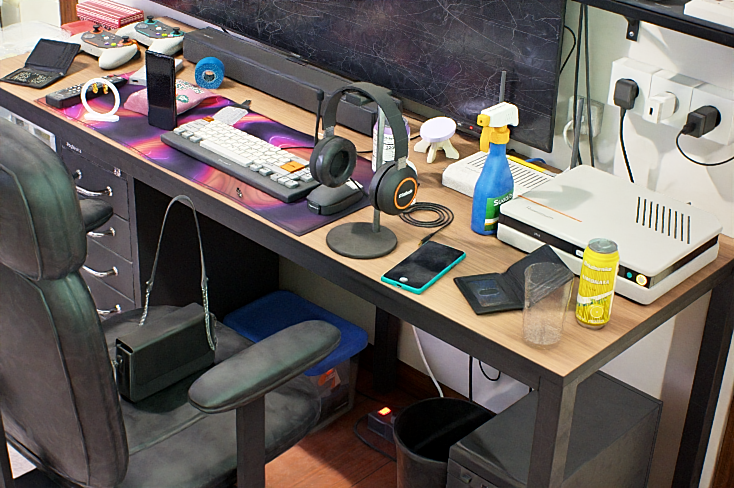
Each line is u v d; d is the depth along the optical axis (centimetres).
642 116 215.7
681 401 231.0
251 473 185.8
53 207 147.0
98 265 264.3
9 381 172.3
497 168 201.3
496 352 178.0
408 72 240.9
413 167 212.4
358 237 202.0
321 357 183.5
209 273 269.1
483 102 229.9
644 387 236.2
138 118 243.6
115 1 317.8
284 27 262.2
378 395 284.5
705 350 215.4
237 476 186.0
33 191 145.8
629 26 210.8
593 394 219.6
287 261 303.1
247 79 259.3
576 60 213.6
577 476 201.8
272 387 176.7
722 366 216.9
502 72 221.5
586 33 212.2
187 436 193.4
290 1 257.8
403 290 189.3
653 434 220.5
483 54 225.5
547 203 202.3
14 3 442.4
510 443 206.3
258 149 226.6
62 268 152.0
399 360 285.2
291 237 203.1
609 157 223.8
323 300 298.2
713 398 219.5
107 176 249.3
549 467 178.5
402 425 235.5
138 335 197.6
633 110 211.4
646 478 226.2
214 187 217.6
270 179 217.3
